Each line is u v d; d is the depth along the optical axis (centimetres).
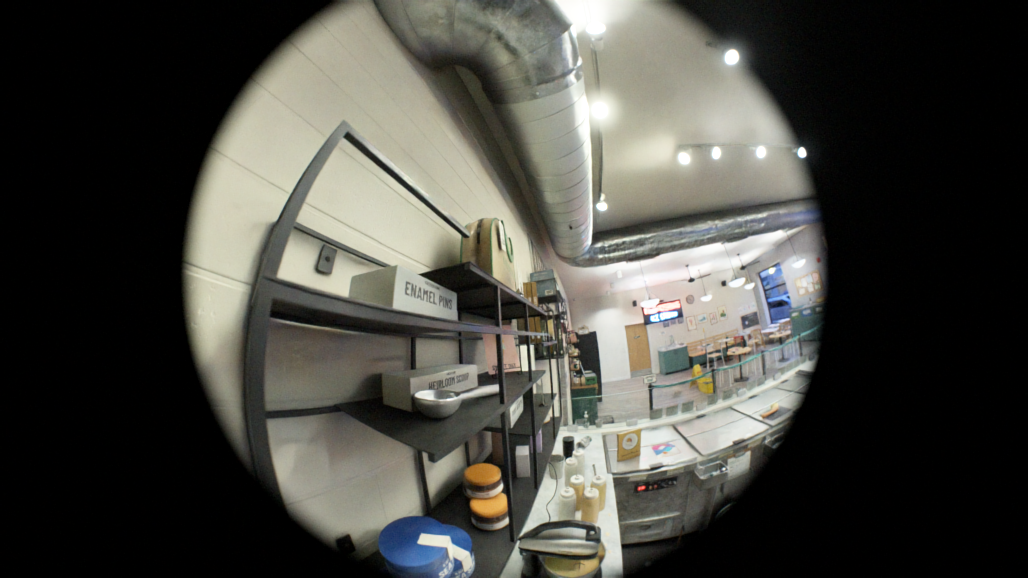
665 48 50.8
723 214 180.6
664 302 617.2
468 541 13.3
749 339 402.4
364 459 18.6
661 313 611.6
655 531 51.1
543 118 73.9
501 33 38.5
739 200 167.6
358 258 28.0
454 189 63.2
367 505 14.5
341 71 20.4
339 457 15.4
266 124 11.1
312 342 18.3
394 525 11.2
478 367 58.0
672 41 44.8
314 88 16.5
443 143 59.5
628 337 647.8
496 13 31.5
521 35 39.3
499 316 29.9
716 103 69.7
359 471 16.8
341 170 24.9
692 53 45.8
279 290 5.6
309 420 14.3
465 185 72.0
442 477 30.6
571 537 29.3
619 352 639.0
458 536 14.1
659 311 616.8
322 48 14.3
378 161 12.4
